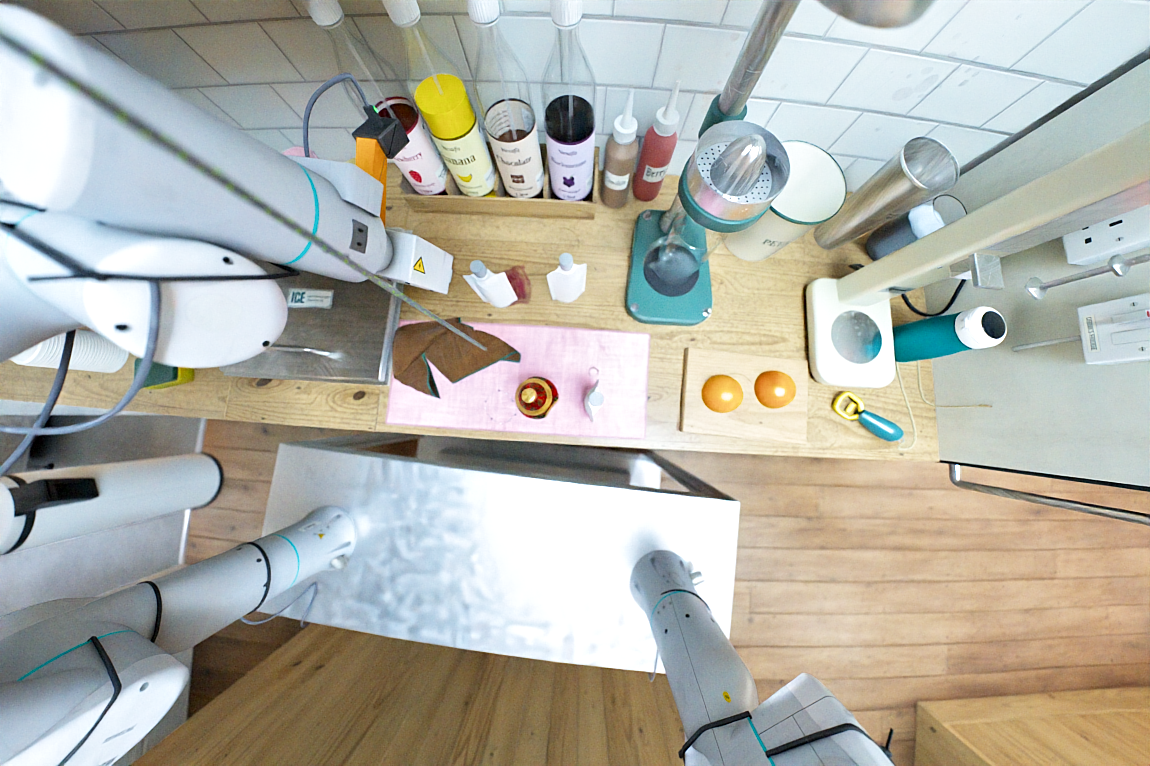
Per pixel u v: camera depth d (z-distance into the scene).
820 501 1.329
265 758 0.640
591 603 0.591
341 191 0.235
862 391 0.488
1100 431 0.303
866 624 1.260
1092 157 0.209
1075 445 0.323
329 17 0.263
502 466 1.103
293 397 0.485
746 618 1.266
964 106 0.360
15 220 0.144
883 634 1.254
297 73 0.380
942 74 0.328
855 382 0.460
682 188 0.295
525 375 0.489
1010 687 1.217
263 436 1.359
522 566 0.600
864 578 1.286
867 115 0.392
